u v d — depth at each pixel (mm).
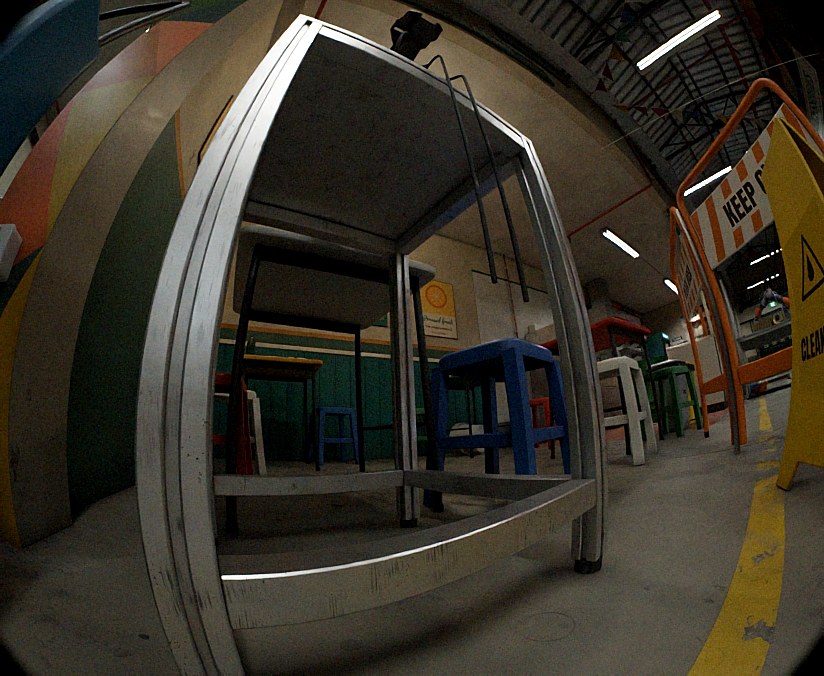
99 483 490
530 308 4605
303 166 557
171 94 488
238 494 475
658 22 1670
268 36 1305
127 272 676
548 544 445
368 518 739
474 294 4111
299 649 191
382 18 1386
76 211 297
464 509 792
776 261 5678
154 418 118
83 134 271
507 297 4411
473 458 2439
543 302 4820
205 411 135
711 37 1288
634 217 3480
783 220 260
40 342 252
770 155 233
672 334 6328
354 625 248
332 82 381
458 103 402
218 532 506
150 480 108
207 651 91
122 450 676
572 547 332
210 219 163
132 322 769
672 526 350
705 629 98
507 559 414
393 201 688
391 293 821
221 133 170
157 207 800
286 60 224
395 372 762
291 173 570
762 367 519
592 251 4425
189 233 148
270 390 2633
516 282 4620
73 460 384
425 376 895
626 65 2530
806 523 106
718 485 431
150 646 117
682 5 1102
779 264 5562
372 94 412
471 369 1103
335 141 505
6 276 177
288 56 234
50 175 233
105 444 562
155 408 120
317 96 403
